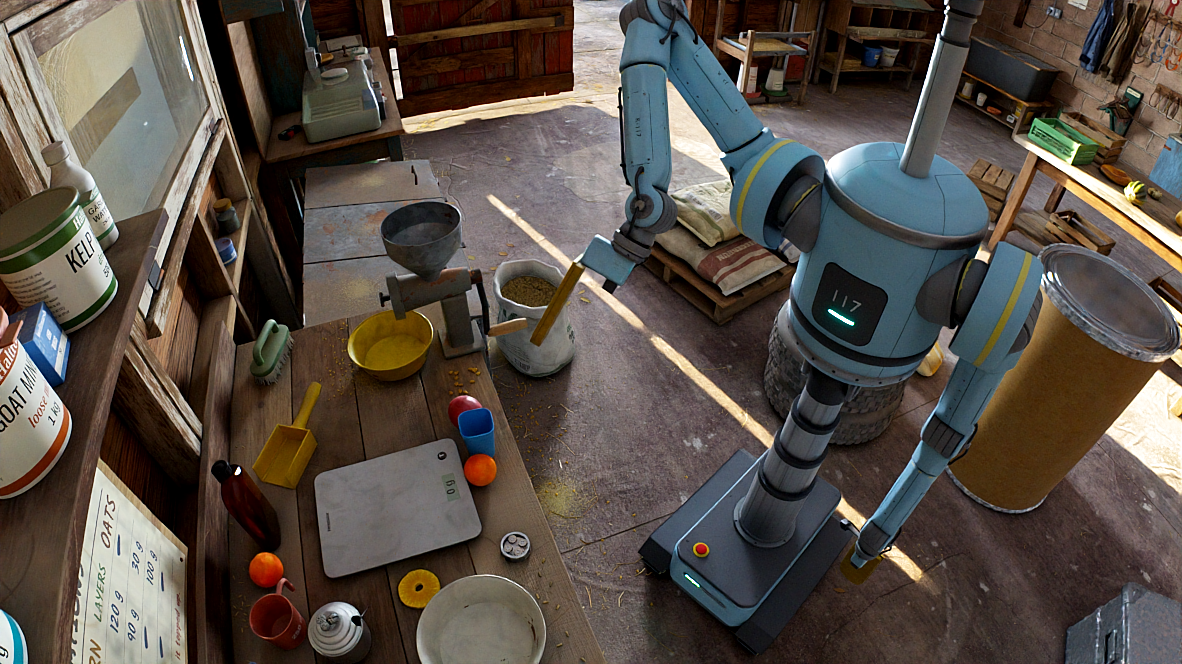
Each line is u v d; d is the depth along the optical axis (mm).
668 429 2243
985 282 784
